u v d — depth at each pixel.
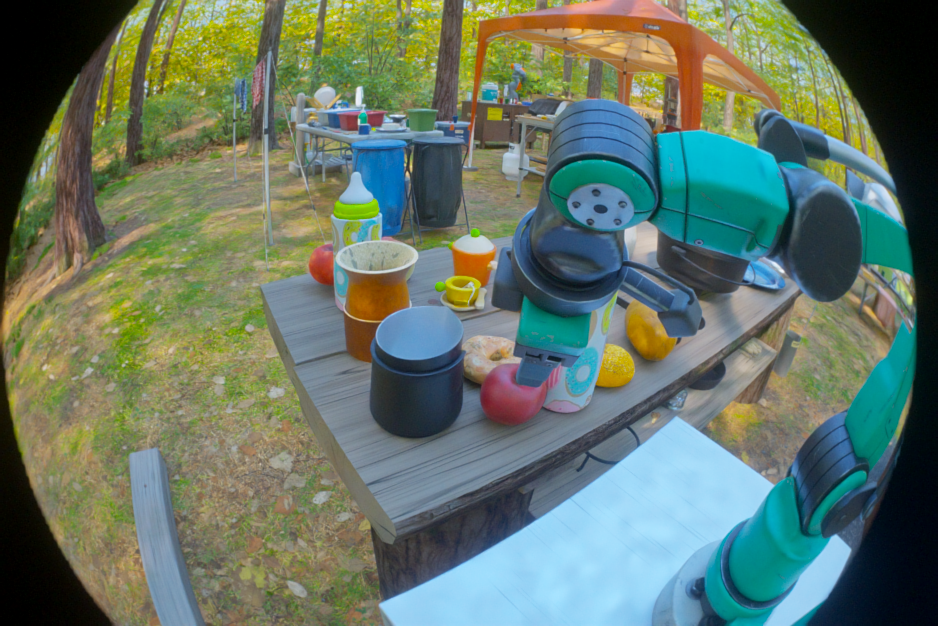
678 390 0.598
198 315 2.154
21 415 1.080
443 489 0.404
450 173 2.999
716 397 1.255
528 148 7.976
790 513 0.200
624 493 0.446
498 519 0.721
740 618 0.204
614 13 3.538
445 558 0.749
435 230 3.410
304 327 0.636
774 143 0.150
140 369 1.697
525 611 0.324
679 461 0.485
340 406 0.496
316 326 0.640
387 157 2.718
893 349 0.143
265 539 1.099
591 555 0.377
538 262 0.209
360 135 2.997
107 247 3.085
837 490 0.155
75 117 2.032
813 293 0.128
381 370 0.434
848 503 0.142
